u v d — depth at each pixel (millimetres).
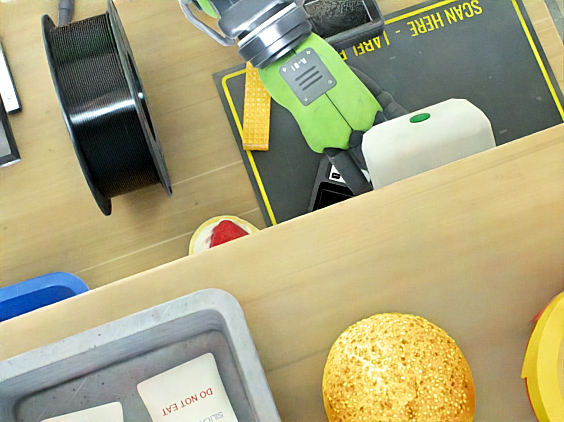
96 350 489
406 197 562
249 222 1117
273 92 904
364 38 1149
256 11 894
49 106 1145
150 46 1160
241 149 1132
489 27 1163
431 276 553
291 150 1132
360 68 1153
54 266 1106
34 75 1153
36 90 1149
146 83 1151
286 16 885
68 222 1117
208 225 1073
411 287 552
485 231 558
